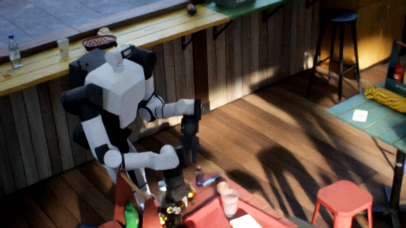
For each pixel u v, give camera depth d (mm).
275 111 5089
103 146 2506
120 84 2586
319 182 4168
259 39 5225
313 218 3341
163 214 2649
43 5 7976
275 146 4602
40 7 7907
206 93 5034
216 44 4930
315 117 4968
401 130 3269
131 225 2556
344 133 4721
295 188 4113
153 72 4622
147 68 2806
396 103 3428
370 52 5569
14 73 3661
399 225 3640
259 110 5118
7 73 3627
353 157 4413
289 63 5586
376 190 4041
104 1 7982
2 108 3926
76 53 3892
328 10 5047
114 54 2546
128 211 2536
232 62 5115
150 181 4269
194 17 4390
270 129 4830
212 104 5138
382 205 3893
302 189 4099
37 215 3970
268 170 4322
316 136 4701
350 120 3393
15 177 4168
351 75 5535
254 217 2670
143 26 4273
